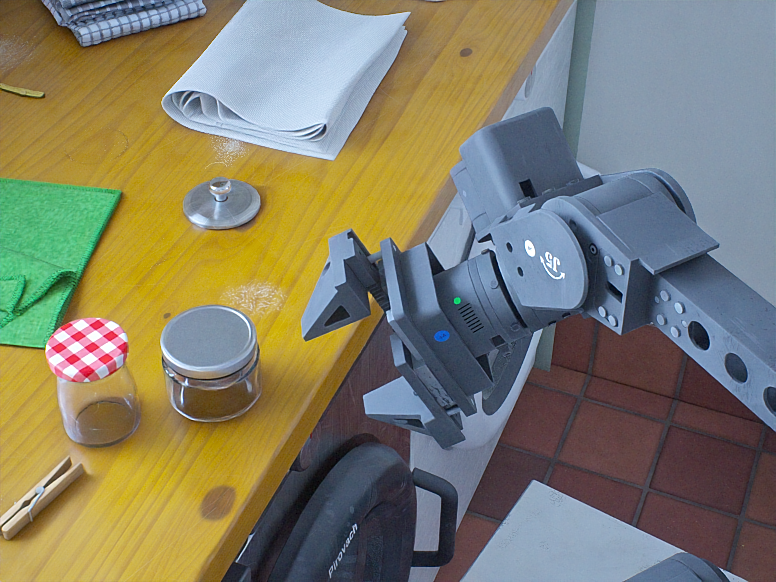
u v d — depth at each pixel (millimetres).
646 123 1875
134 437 931
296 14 1334
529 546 1025
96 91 1266
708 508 2022
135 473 906
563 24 1719
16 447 923
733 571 1931
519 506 1055
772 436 2131
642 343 2138
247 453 920
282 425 940
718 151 1858
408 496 1378
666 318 656
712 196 1910
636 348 2150
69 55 1315
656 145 1892
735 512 2013
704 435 2132
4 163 1177
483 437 1701
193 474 906
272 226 1111
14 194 1135
